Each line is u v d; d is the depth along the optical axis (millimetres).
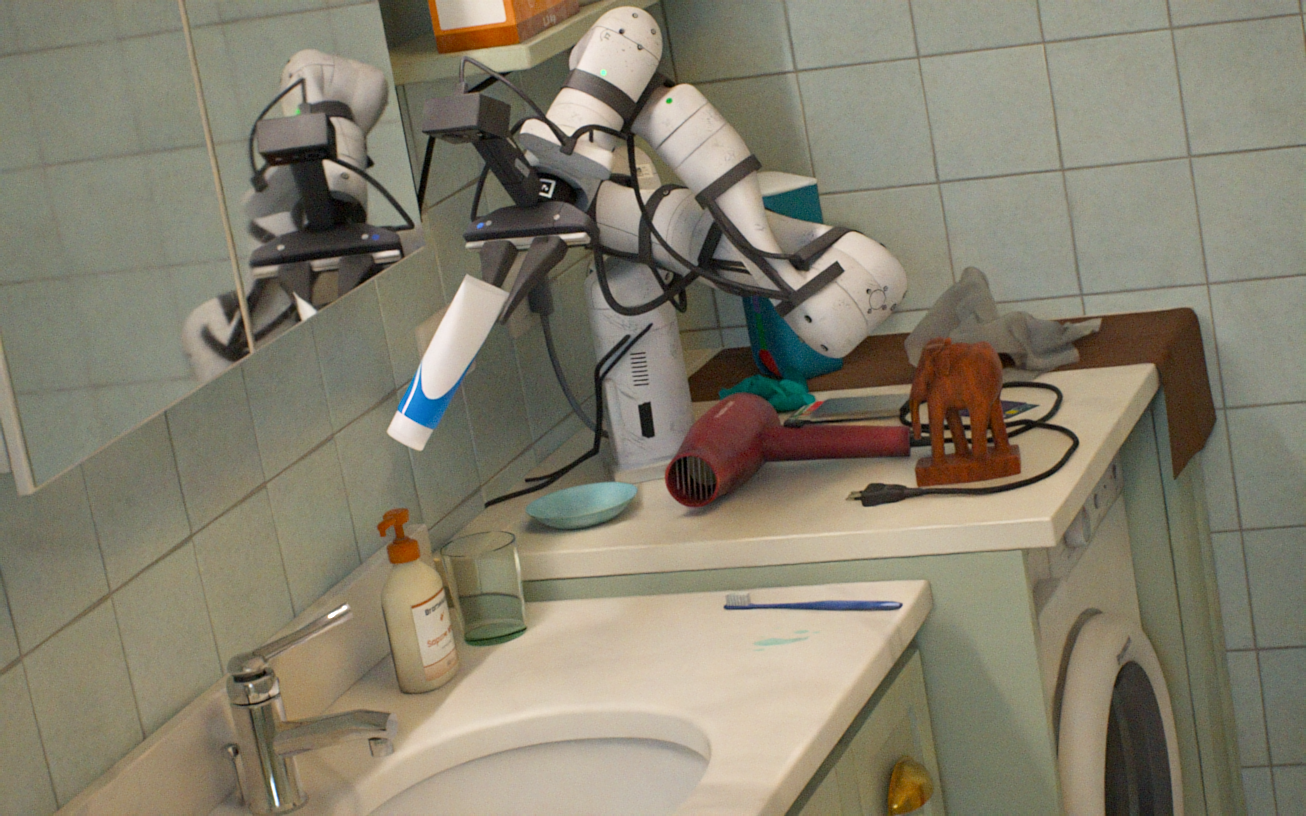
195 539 2852
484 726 2905
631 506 3346
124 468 2746
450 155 3427
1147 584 3718
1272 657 3854
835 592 3094
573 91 3002
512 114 3591
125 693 2717
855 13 3793
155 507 2790
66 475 2657
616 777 2909
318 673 3006
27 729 2569
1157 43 3684
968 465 3207
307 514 3057
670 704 2865
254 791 2762
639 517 3301
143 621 2755
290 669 2955
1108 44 3703
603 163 2920
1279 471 3784
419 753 2870
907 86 3798
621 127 3027
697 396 3747
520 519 3372
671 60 3887
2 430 2325
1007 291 3831
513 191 2944
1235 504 3815
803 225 3125
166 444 2817
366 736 2721
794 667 2903
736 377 3803
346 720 2724
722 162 3036
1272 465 3785
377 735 2716
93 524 2691
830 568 3143
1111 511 3624
